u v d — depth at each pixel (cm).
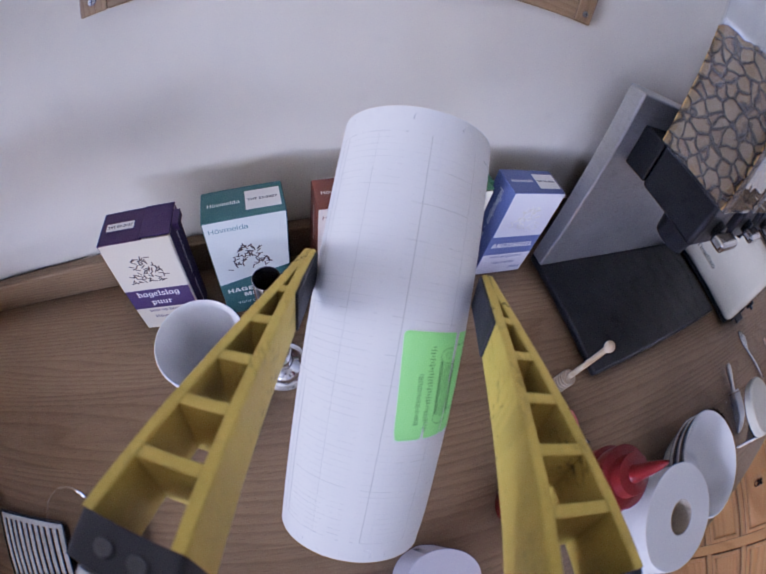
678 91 37.9
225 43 23.9
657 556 19.0
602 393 40.7
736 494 60.7
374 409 11.9
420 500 13.0
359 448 11.9
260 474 31.4
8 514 18.3
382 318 12.0
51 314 35.6
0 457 22.9
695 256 56.3
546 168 47.7
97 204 31.4
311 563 27.1
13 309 34.3
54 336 34.2
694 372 44.3
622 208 42.4
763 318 56.6
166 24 20.2
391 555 12.3
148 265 29.7
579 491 6.8
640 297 48.9
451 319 12.8
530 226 42.1
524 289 48.3
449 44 29.4
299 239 43.8
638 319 46.3
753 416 27.3
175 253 29.6
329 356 12.5
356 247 12.5
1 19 9.5
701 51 30.5
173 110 27.1
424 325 12.2
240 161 34.5
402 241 12.1
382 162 12.4
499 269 48.8
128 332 36.9
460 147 12.5
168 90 25.3
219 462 6.0
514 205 38.1
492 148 42.3
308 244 45.0
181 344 29.4
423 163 12.2
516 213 39.4
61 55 17.2
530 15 27.3
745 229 28.3
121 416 31.4
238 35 23.7
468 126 12.7
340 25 25.6
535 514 5.9
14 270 31.8
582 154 46.8
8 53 13.0
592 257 51.8
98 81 21.3
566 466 7.3
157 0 18.1
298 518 12.6
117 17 17.5
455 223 12.6
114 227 27.2
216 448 6.3
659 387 42.1
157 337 25.5
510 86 34.8
